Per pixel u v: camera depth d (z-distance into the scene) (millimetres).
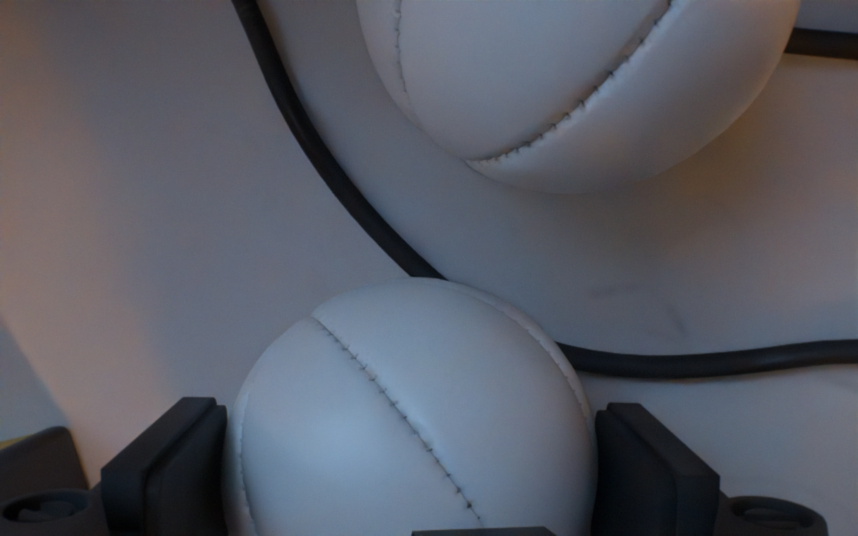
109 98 182
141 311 188
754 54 102
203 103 177
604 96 100
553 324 166
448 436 113
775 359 153
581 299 164
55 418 197
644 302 161
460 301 129
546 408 121
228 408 186
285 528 115
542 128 105
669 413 163
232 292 182
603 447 134
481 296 137
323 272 176
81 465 197
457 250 168
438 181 167
